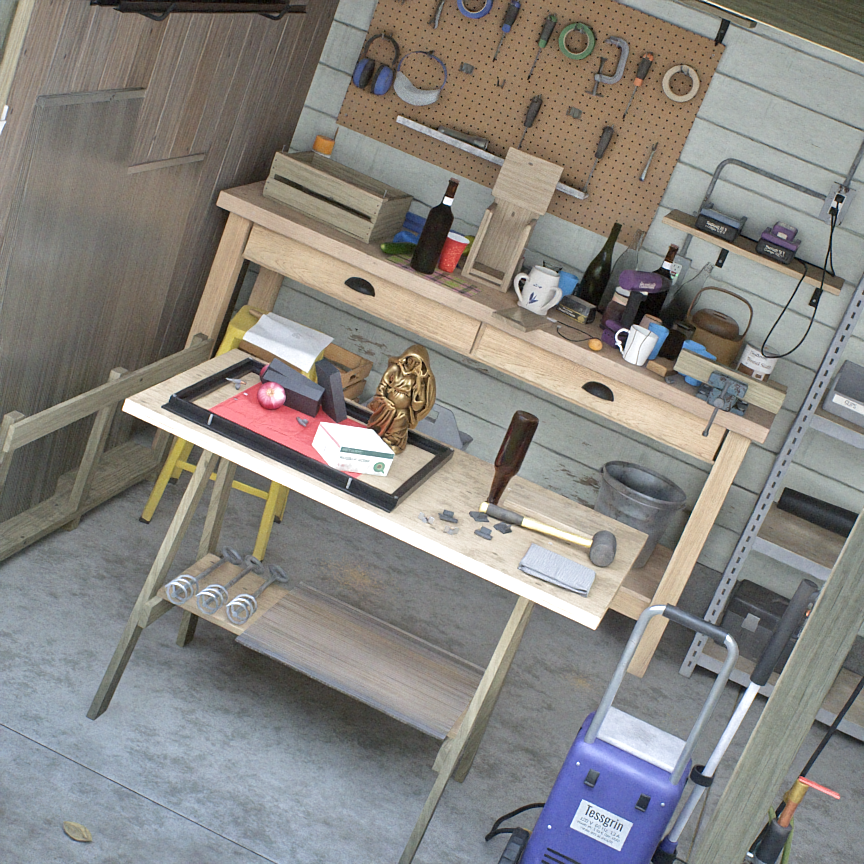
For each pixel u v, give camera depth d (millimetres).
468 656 5050
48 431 4372
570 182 5608
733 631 5499
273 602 4208
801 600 3719
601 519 4107
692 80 5429
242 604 3996
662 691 5305
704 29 5409
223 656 4531
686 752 3724
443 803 4245
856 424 5229
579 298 5436
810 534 5506
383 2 5645
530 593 3627
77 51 4114
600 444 5806
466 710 4047
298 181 5371
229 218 5368
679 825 3923
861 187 5386
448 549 3656
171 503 5296
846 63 5316
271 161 5759
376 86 5633
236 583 4231
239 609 4022
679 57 5424
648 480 5601
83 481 4825
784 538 5374
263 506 5524
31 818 3601
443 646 5052
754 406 5189
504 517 3894
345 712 4488
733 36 5390
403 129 5722
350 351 5979
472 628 5237
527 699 4929
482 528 3792
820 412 5207
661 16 5437
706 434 4923
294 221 5276
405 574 5429
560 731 4819
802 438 5614
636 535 4140
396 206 5434
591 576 3757
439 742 4518
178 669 4387
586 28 5449
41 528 4677
